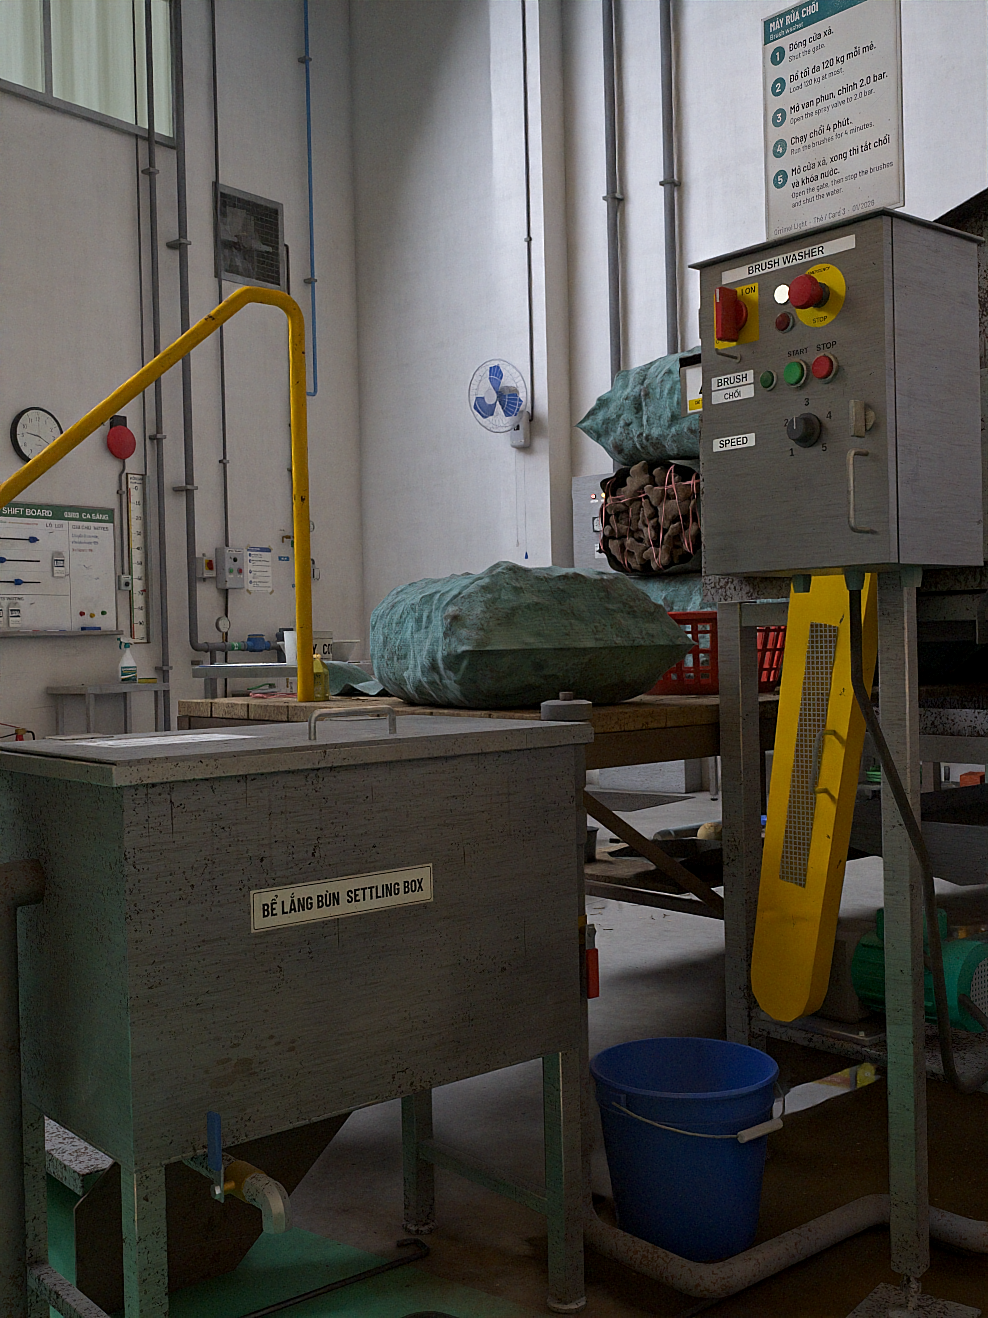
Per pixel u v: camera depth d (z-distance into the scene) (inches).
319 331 372.64
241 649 342.58
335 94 378.63
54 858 63.49
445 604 94.18
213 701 121.72
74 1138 79.69
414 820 67.30
